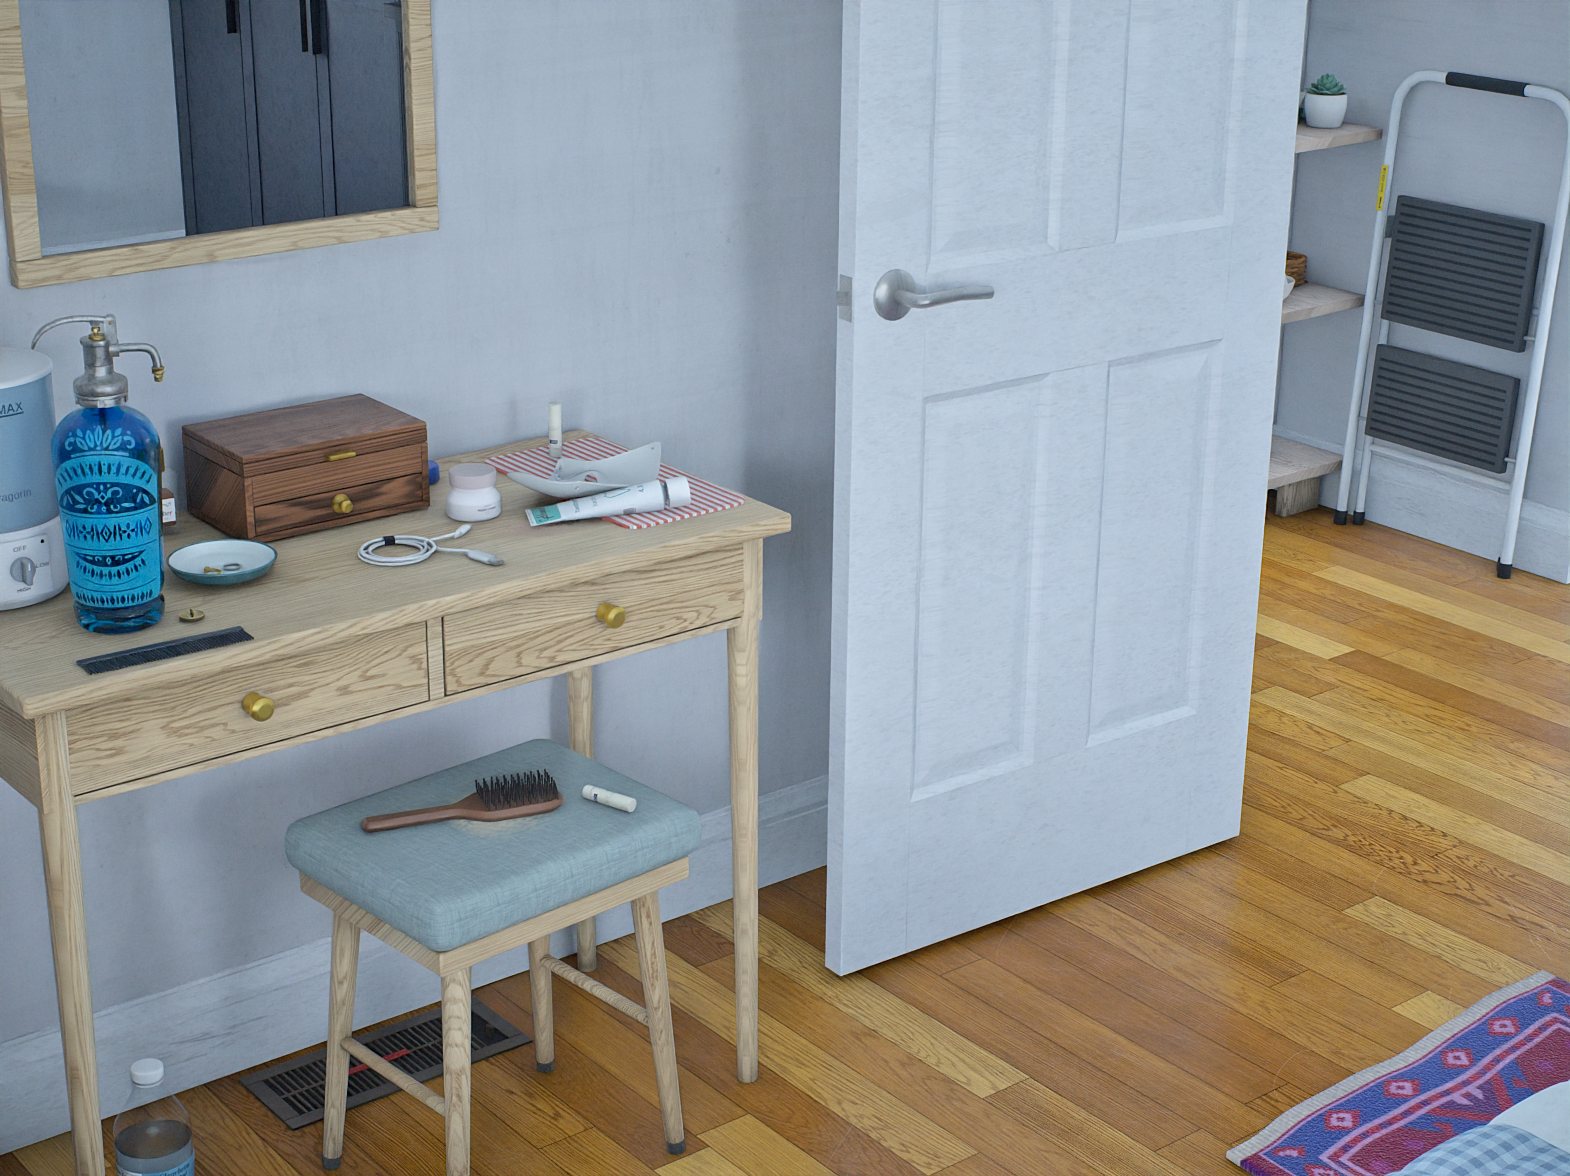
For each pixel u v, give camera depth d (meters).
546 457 3.060
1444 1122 3.054
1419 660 4.500
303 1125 3.027
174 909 3.036
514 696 3.270
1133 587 3.494
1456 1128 3.042
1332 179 5.144
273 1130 3.021
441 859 2.706
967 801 3.415
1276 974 3.409
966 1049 3.215
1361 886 3.659
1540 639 4.605
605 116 3.107
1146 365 3.390
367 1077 3.135
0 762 2.487
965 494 3.252
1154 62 3.231
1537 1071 3.168
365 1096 3.087
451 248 3.021
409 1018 3.266
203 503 2.812
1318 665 4.472
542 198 3.082
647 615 2.821
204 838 3.034
